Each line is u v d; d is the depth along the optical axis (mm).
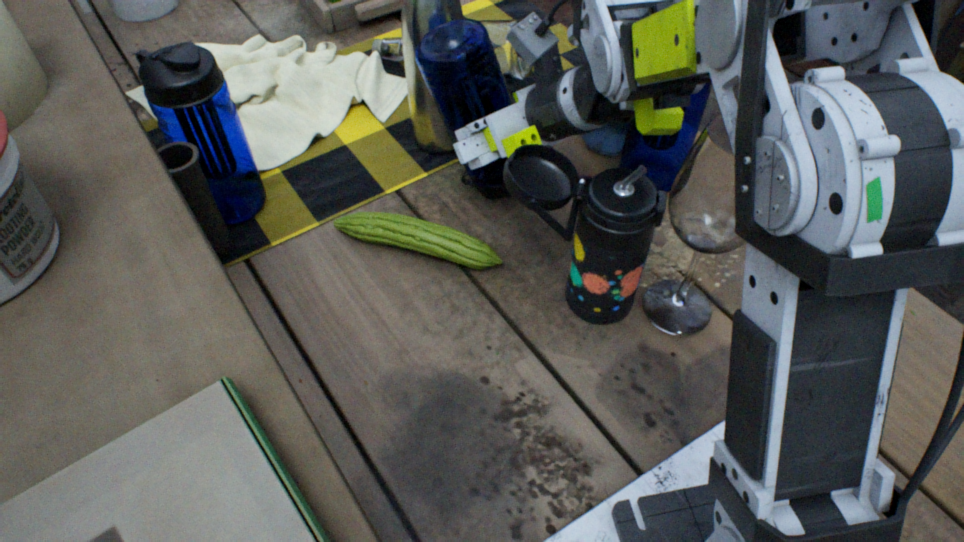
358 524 231
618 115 582
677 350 660
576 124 614
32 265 289
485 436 603
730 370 365
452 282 713
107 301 289
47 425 253
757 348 333
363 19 993
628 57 454
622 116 584
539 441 600
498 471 583
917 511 562
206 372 268
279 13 1040
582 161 831
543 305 694
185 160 659
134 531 213
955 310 1665
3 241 272
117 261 303
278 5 1055
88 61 399
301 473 242
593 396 629
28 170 341
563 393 631
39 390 263
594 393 631
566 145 849
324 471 242
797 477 358
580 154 839
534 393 631
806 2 272
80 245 309
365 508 564
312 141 850
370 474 583
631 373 644
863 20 317
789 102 282
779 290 315
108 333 279
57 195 329
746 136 302
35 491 221
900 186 260
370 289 707
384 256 735
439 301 697
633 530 533
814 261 282
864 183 257
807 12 357
